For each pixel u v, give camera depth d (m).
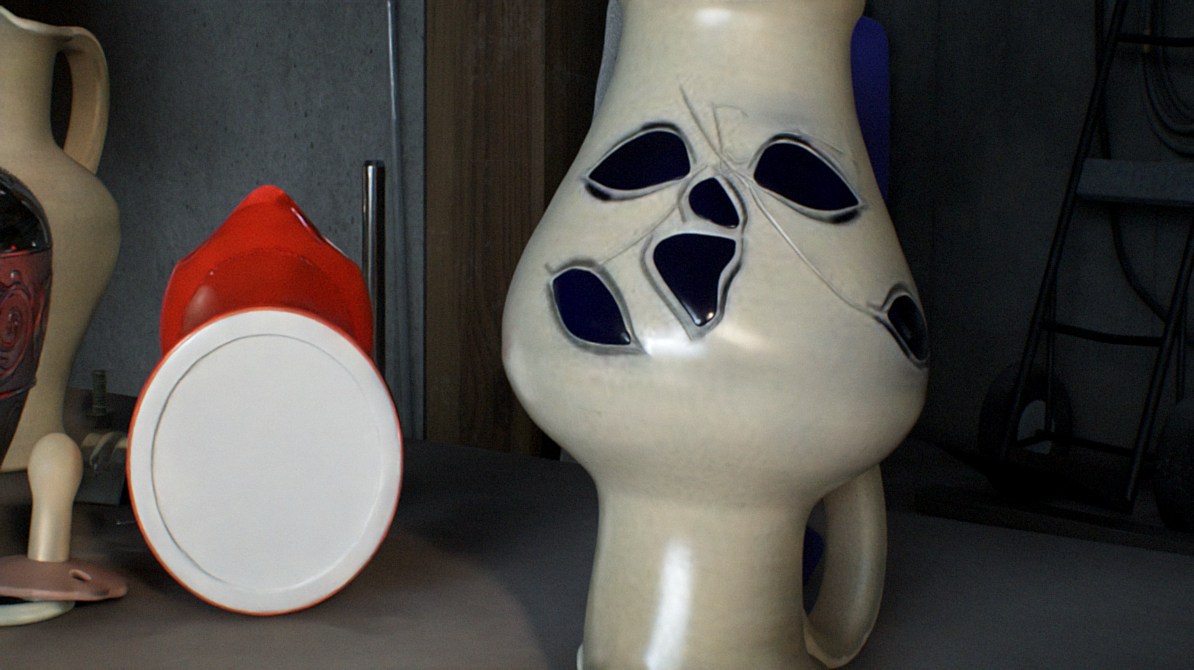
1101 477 3.642
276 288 0.484
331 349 0.441
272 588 0.457
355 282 0.517
